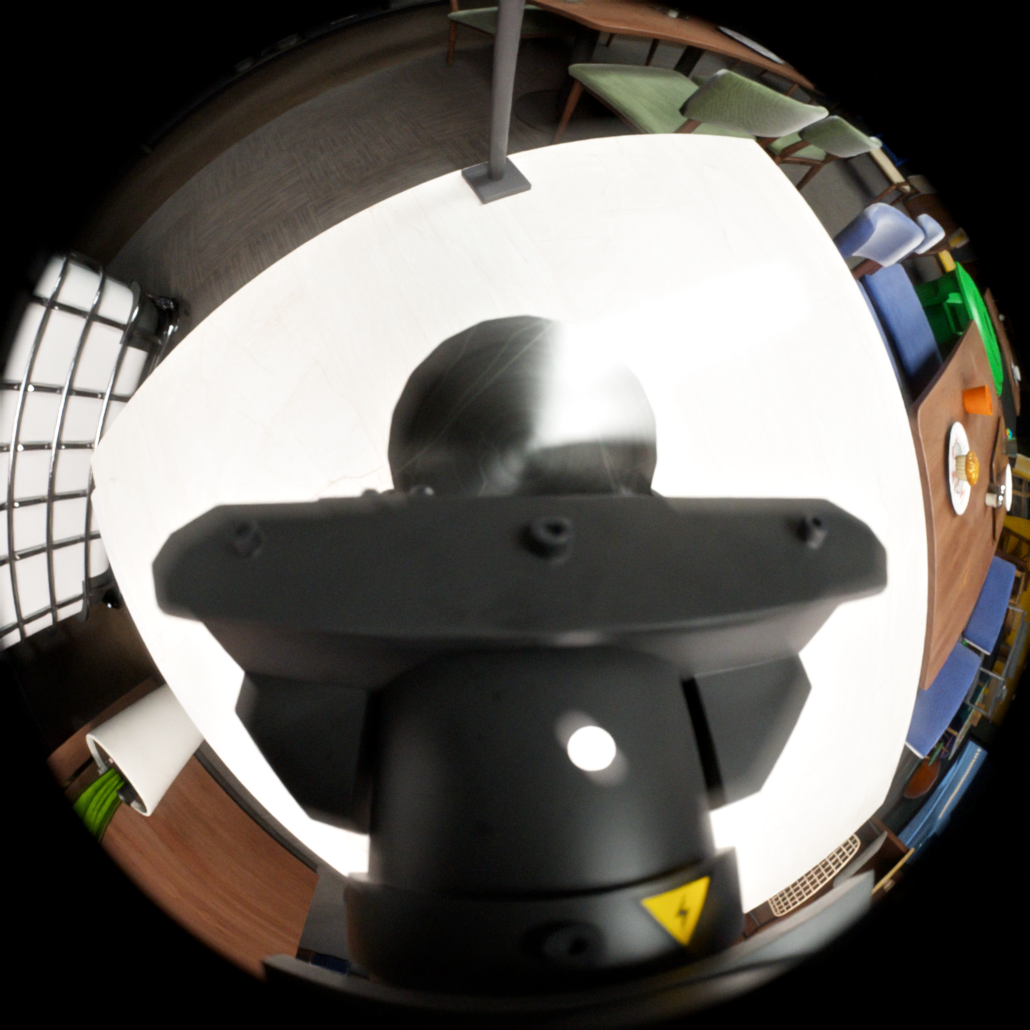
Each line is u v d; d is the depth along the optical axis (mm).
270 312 332
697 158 339
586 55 560
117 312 564
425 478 90
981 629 615
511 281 350
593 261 352
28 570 385
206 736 381
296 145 878
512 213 340
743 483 389
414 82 867
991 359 442
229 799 1071
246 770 387
